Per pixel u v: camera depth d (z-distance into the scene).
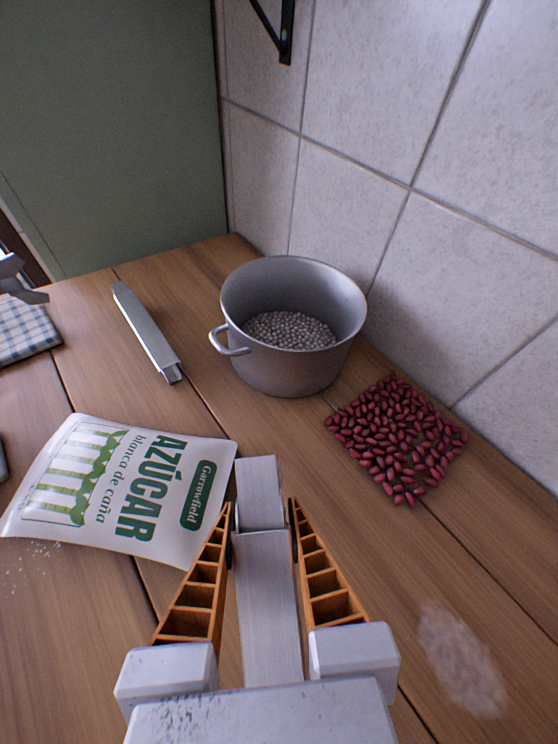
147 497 0.266
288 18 0.340
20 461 0.317
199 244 0.607
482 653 0.253
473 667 0.247
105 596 0.255
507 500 0.335
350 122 0.342
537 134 0.228
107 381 0.387
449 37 0.242
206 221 0.639
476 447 0.374
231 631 0.248
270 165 0.483
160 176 0.525
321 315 0.469
